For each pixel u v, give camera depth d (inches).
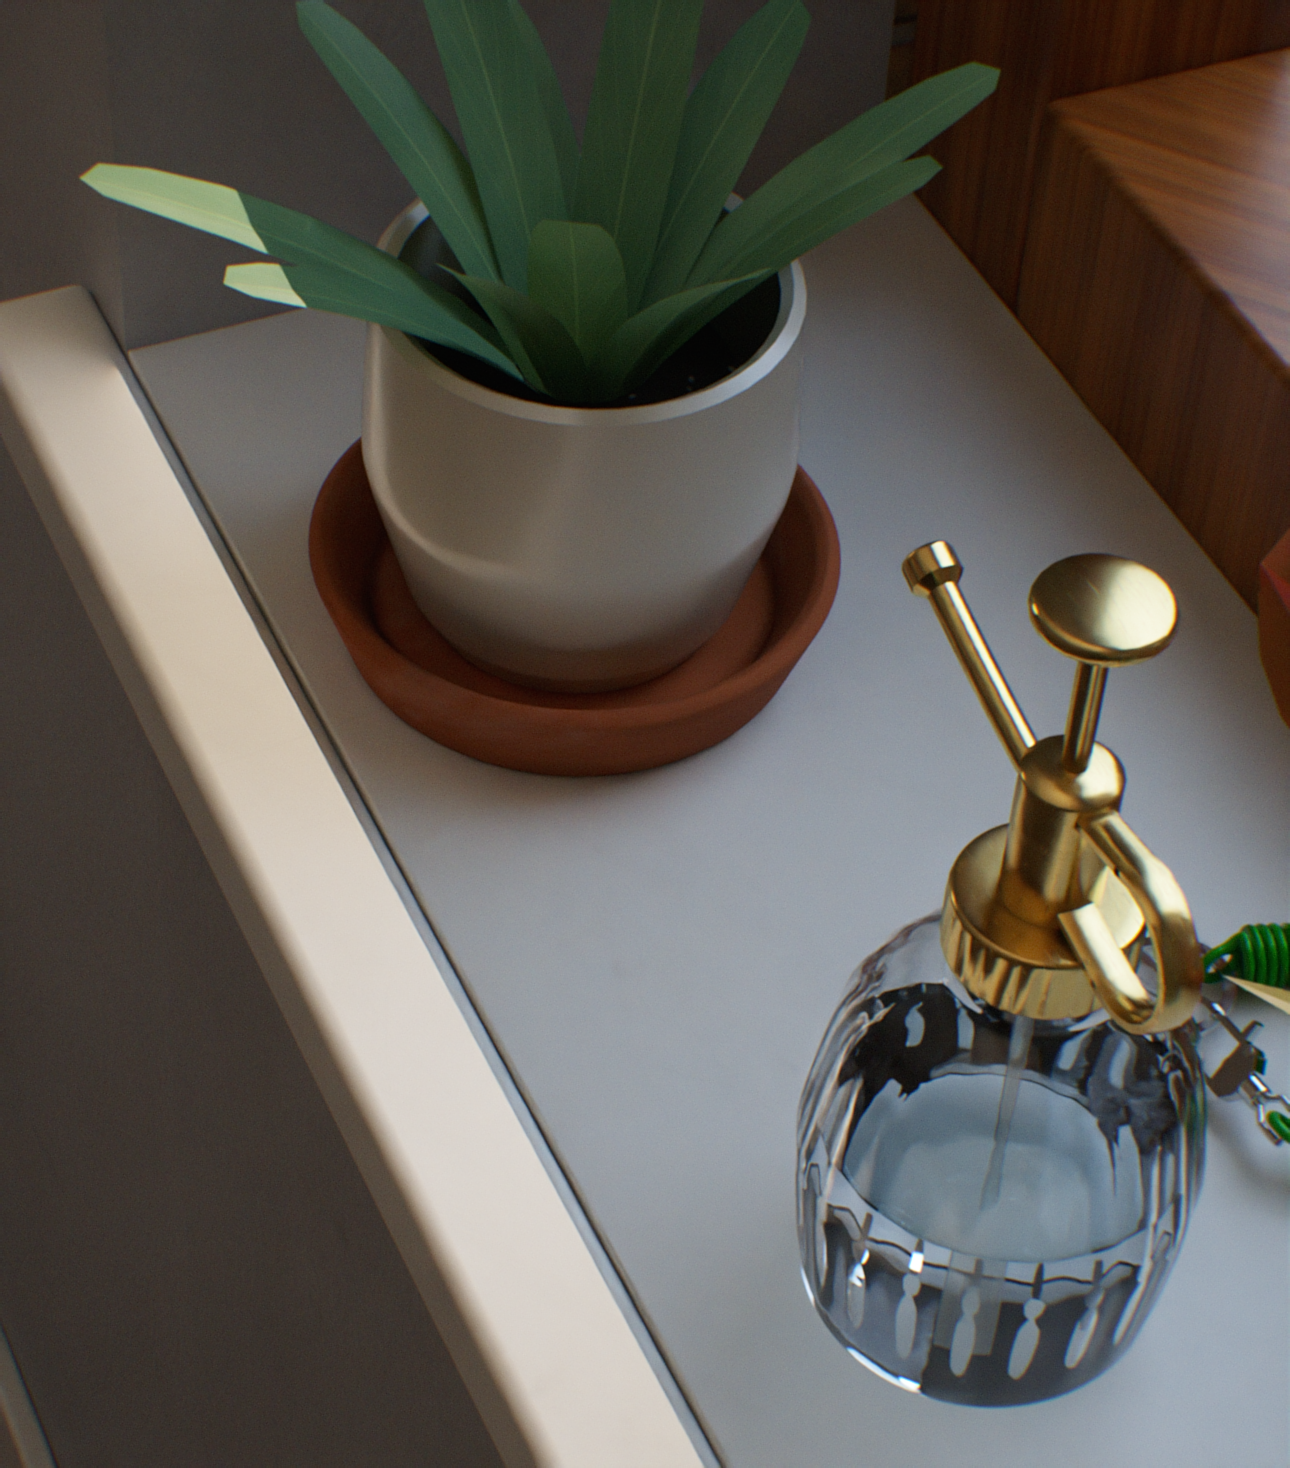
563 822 28.48
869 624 30.19
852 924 27.82
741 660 29.38
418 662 29.24
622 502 26.95
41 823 43.62
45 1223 52.96
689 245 28.16
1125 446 31.85
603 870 28.14
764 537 28.28
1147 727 29.44
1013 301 33.23
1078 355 32.22
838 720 29.38
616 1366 24.88
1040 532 31.07
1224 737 29.39
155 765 36.16
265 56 30.78
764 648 29.45
